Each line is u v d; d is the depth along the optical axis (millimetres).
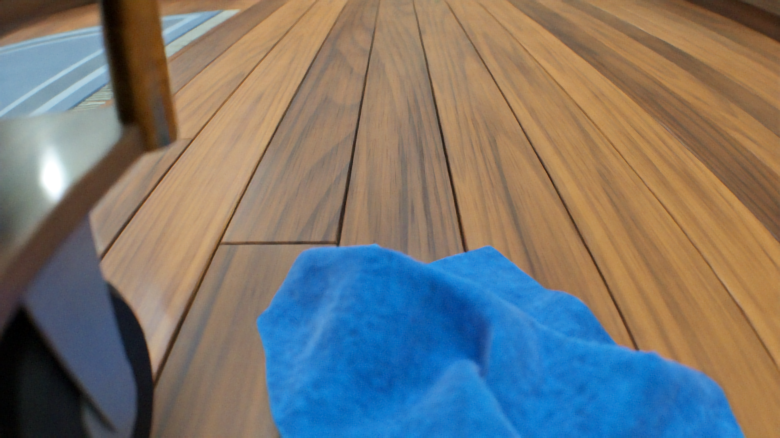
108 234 381
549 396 240
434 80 701
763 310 295
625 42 959
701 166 477
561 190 433
